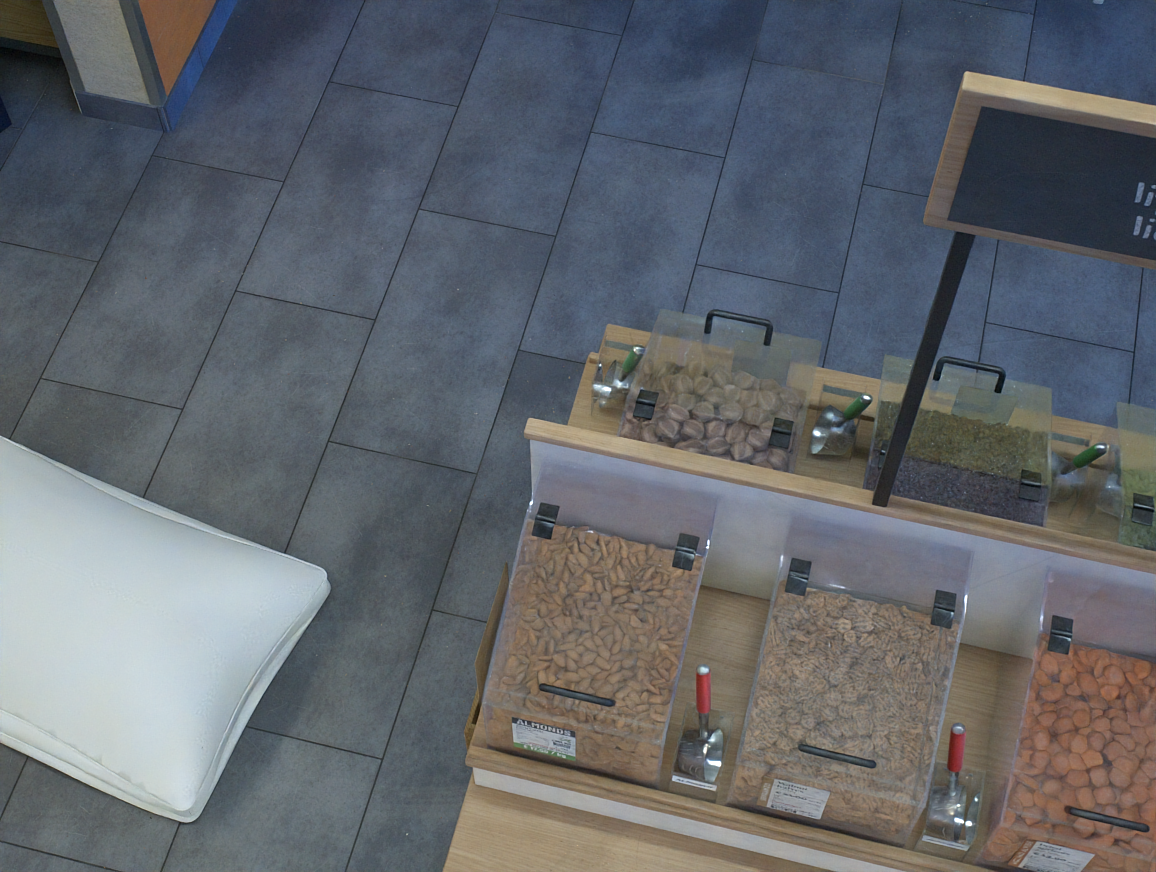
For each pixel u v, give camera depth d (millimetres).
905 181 3661
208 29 3801
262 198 3630
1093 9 3930
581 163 3684
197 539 3086
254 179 3657
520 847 2183
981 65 3838
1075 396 3377
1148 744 2054
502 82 3805
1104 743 2032
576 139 3719
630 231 3588
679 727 2163
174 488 3260
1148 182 1427
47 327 3454
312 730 3006
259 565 3054
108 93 3670
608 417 2404
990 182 1474
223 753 2958
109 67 3593
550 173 3669
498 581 3160
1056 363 3418
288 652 3068
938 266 3543
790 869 2170
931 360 1716
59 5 3463
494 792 2221
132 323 3460
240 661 2960
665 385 2345
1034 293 3508
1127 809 1998
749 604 2253
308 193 3638
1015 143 1427
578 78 3812
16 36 3698
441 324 3462
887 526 2018
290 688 3047
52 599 2937
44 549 2992
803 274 3531
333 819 2922
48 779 2957
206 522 3222
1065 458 2359
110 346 3430
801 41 3874
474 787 2224
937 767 2136
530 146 3708
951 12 3923
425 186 3649
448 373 3400
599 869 2169
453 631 3107
